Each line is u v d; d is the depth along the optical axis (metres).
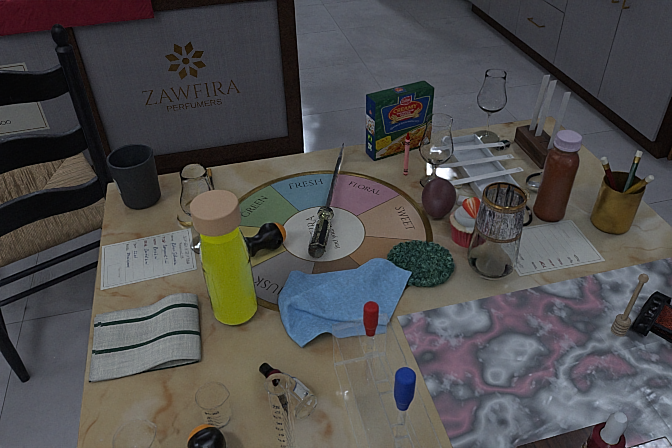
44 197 1.494
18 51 2.123
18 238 1.634
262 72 2.426
